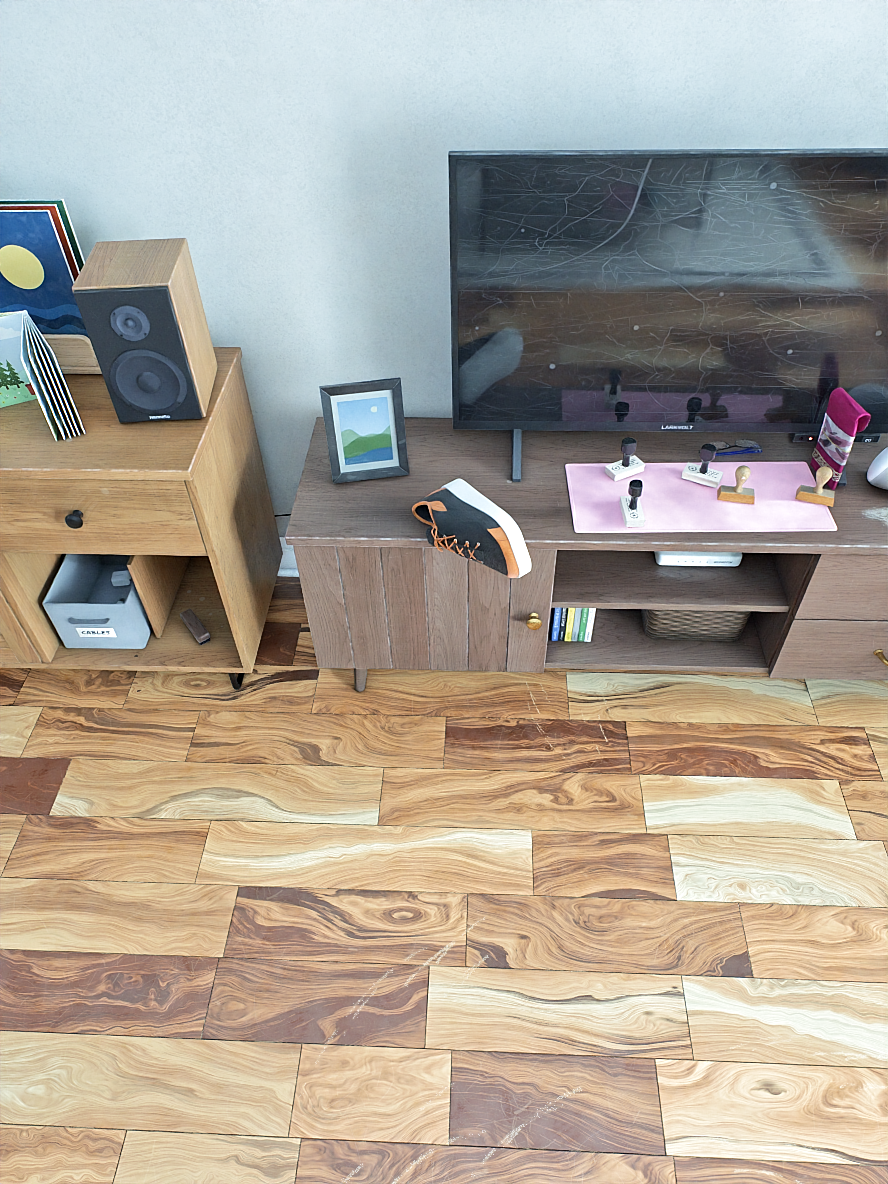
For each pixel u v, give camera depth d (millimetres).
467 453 1851
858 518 1675
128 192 1681
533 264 1534
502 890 1753
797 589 1763
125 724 2067
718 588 1845
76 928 1715
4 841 1854
